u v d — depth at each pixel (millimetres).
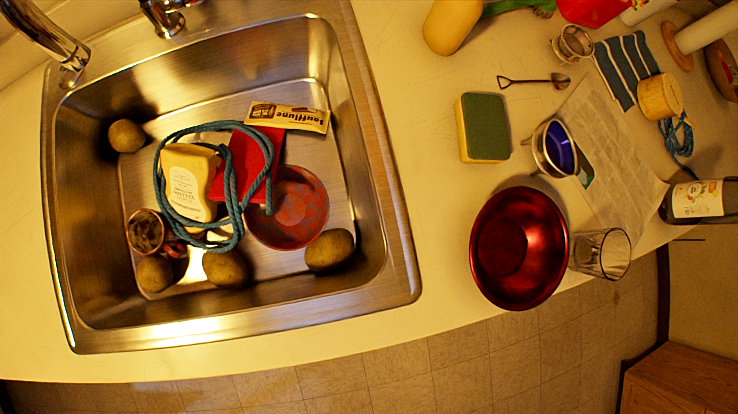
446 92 402
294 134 582
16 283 397
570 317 1302
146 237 542
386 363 1299
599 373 1294
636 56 403
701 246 952
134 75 431
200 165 446
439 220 399
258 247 578
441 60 403
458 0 293
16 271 397
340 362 1300
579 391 1292
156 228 573
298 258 577
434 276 397
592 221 398
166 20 368
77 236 437
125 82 439
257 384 1297
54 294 396
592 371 1294
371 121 399
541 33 405
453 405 1294
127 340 393
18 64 370
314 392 1297
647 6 325
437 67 403
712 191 263
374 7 405
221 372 394
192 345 395
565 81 395
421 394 1296
